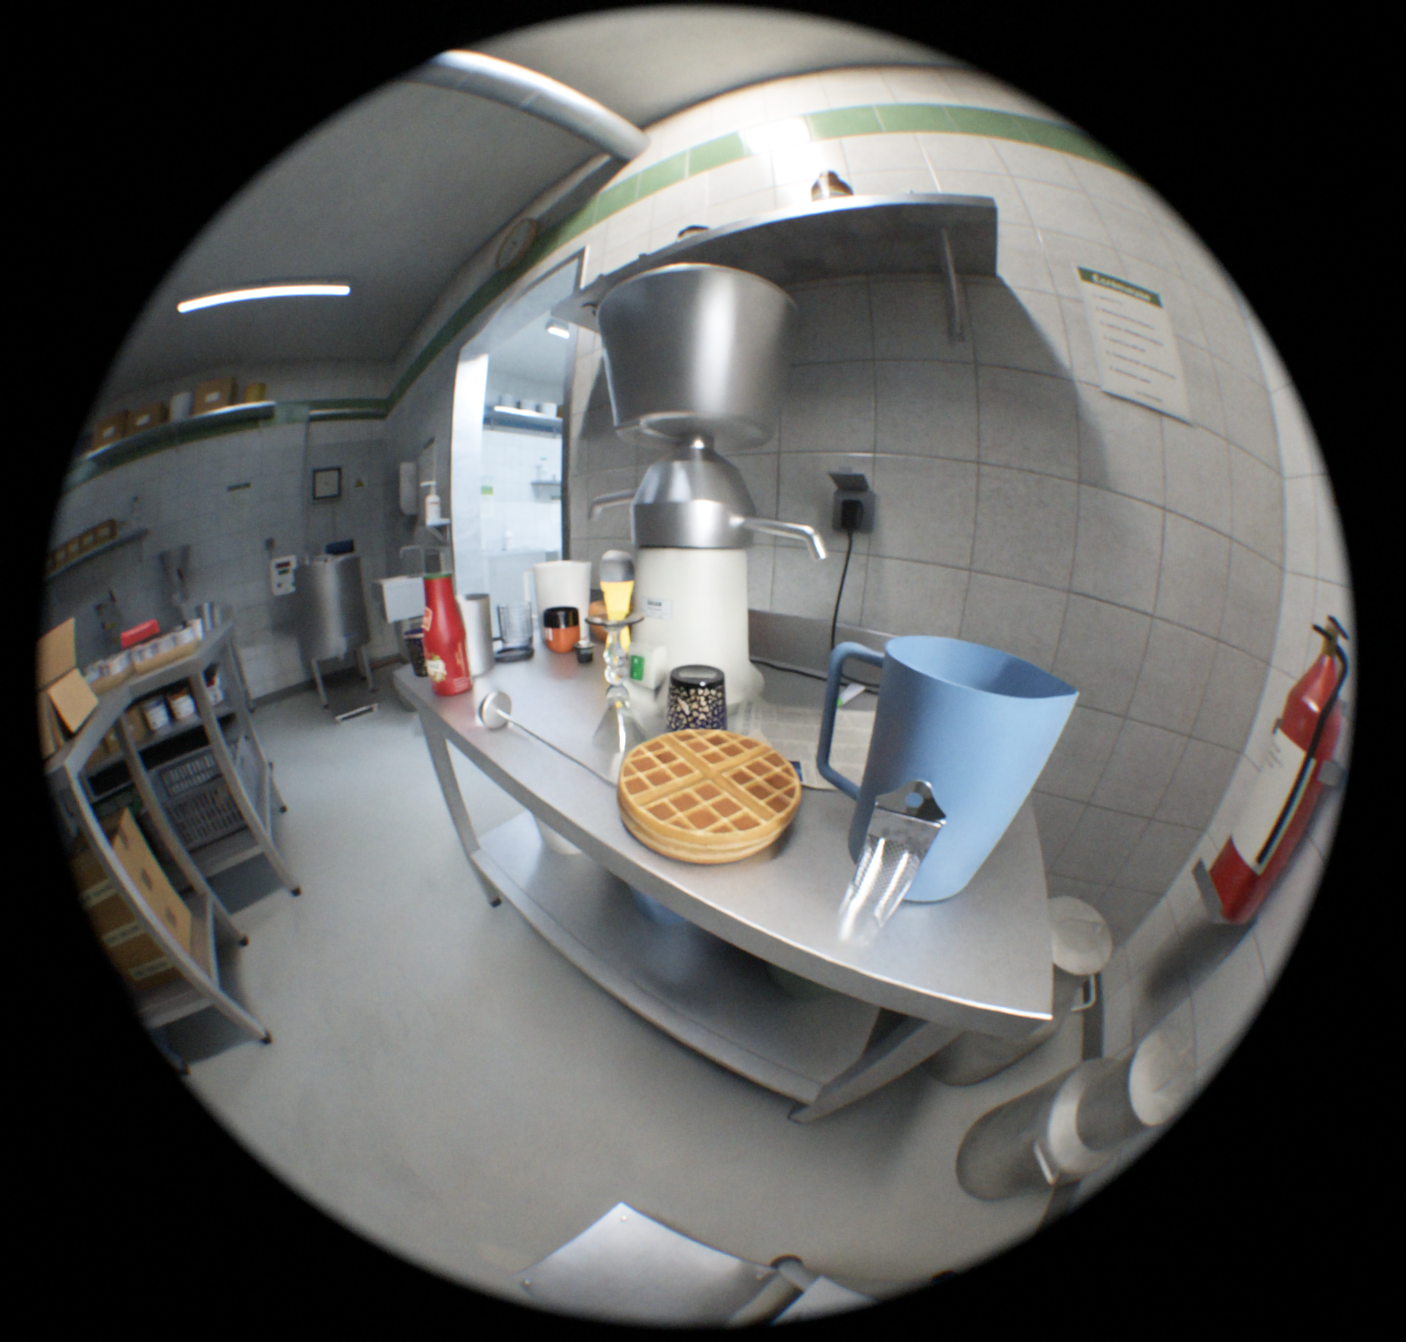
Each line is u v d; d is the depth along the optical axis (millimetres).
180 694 985
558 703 589
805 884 278
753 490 783
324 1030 369
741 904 262
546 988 723
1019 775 195
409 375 1770
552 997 702
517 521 3672
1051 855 568
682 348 380
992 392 454
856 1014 499
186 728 969
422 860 1046
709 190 533
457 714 531
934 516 595
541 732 500
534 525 3860
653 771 360
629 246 719
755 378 417
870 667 706
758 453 751
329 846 964
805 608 793
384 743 1698
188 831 420
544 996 700
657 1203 233
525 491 3647
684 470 489
